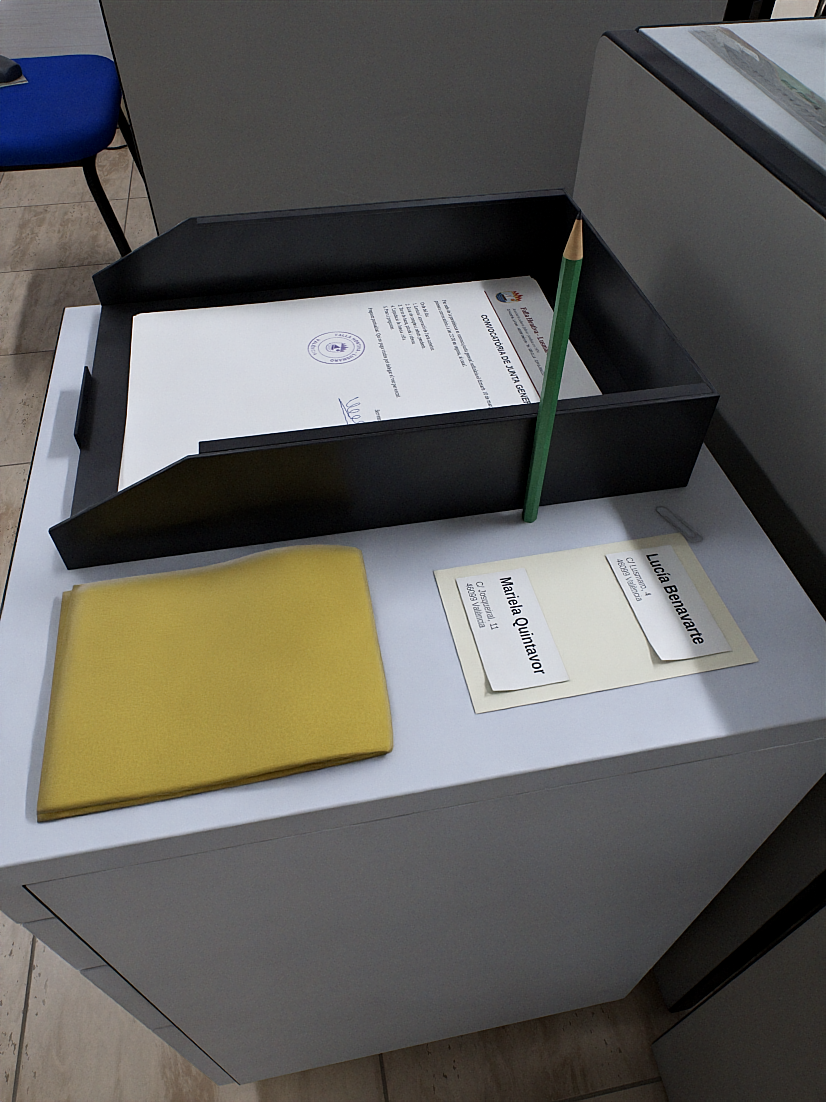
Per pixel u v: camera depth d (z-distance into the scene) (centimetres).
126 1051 78.3
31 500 43.5
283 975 48.1
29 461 138.3
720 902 64.9
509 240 58.3
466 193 100.4
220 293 57.0
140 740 32.8
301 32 84.9
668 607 38.5
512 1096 76.0
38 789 32.0
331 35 85.5
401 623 37.8
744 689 35.4
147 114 89.0
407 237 56.6
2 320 169.2
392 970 52.2
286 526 40.7
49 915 34.7
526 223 57.6
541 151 97.7
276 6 82.9
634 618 38.1
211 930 39.6
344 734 32.9
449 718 34.3
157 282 55.5
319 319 54.6
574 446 40.4
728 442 54.0
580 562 40.5
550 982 64.7
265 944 43.0
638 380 48.1
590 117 68.8
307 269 56.9
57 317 170.2
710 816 41.4
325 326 54.0
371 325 54.1
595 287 52.7
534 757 33.1
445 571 40.0
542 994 67.7
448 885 41.5
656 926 57.3
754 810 42.0
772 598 39.0
